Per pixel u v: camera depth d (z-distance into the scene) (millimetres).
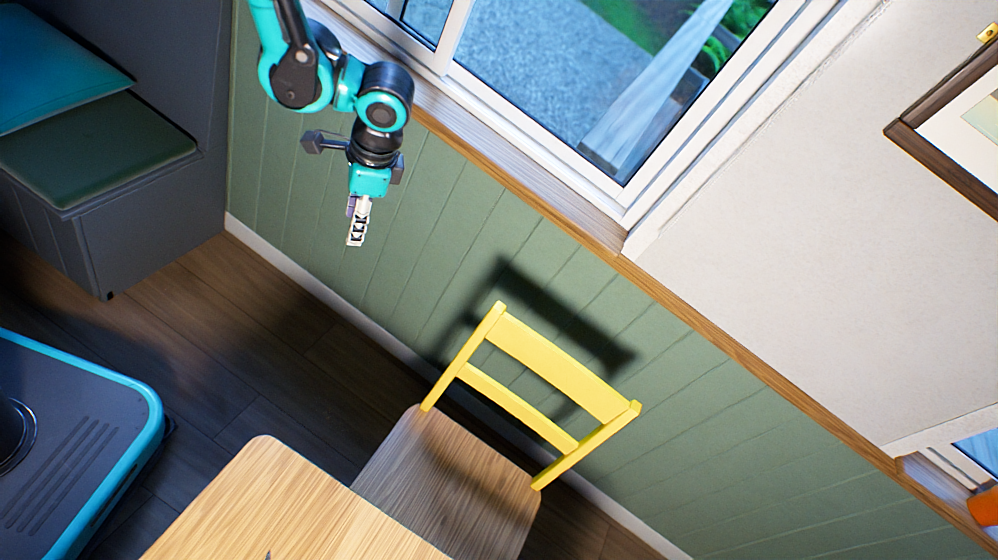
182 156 1427
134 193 1351
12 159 1189
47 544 1010
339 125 1326
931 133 798
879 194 892
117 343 1483
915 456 1197
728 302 1146
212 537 721
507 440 1858
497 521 1211
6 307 1414
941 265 915
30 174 1188
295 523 774
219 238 1812
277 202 1624
